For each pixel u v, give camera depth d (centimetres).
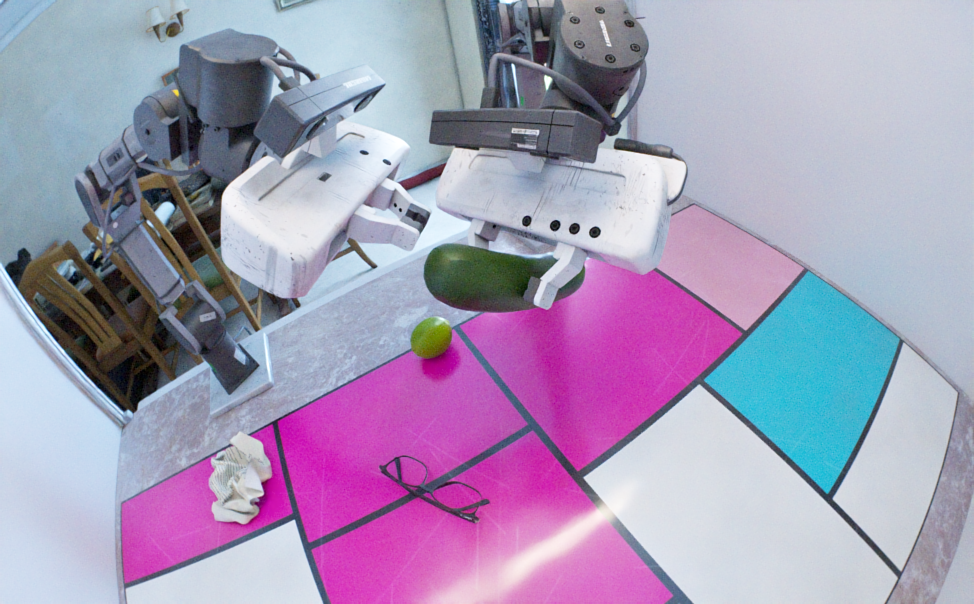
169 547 35.3
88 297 99.9
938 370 36.1
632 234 22.2
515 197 27.8
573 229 24.5
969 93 16.0
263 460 45.3
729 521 33.4
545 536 36.6
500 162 29.7
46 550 17.8
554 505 39.1
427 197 254.8
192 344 46.4
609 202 23.4
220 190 126.7
